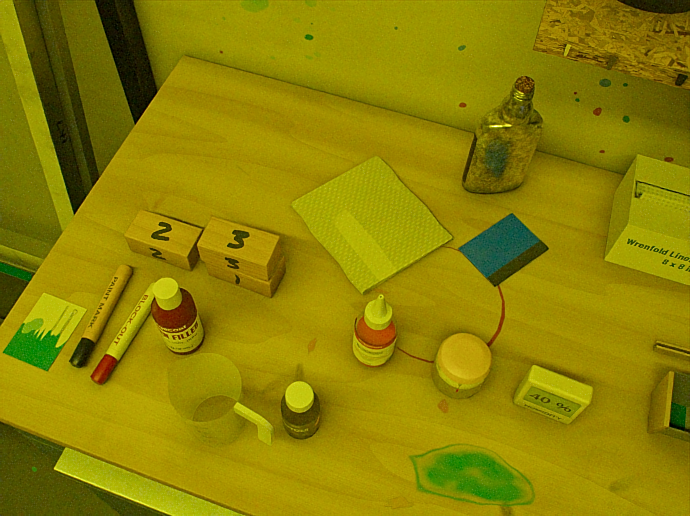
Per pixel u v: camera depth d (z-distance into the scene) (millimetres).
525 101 807
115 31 1036
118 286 847
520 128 838
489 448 771
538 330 850
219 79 1062
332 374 812
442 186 964
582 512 736
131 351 819
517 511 735
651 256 870
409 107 1023
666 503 743
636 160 892
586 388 732
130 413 779
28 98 985
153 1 1016
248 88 1053
